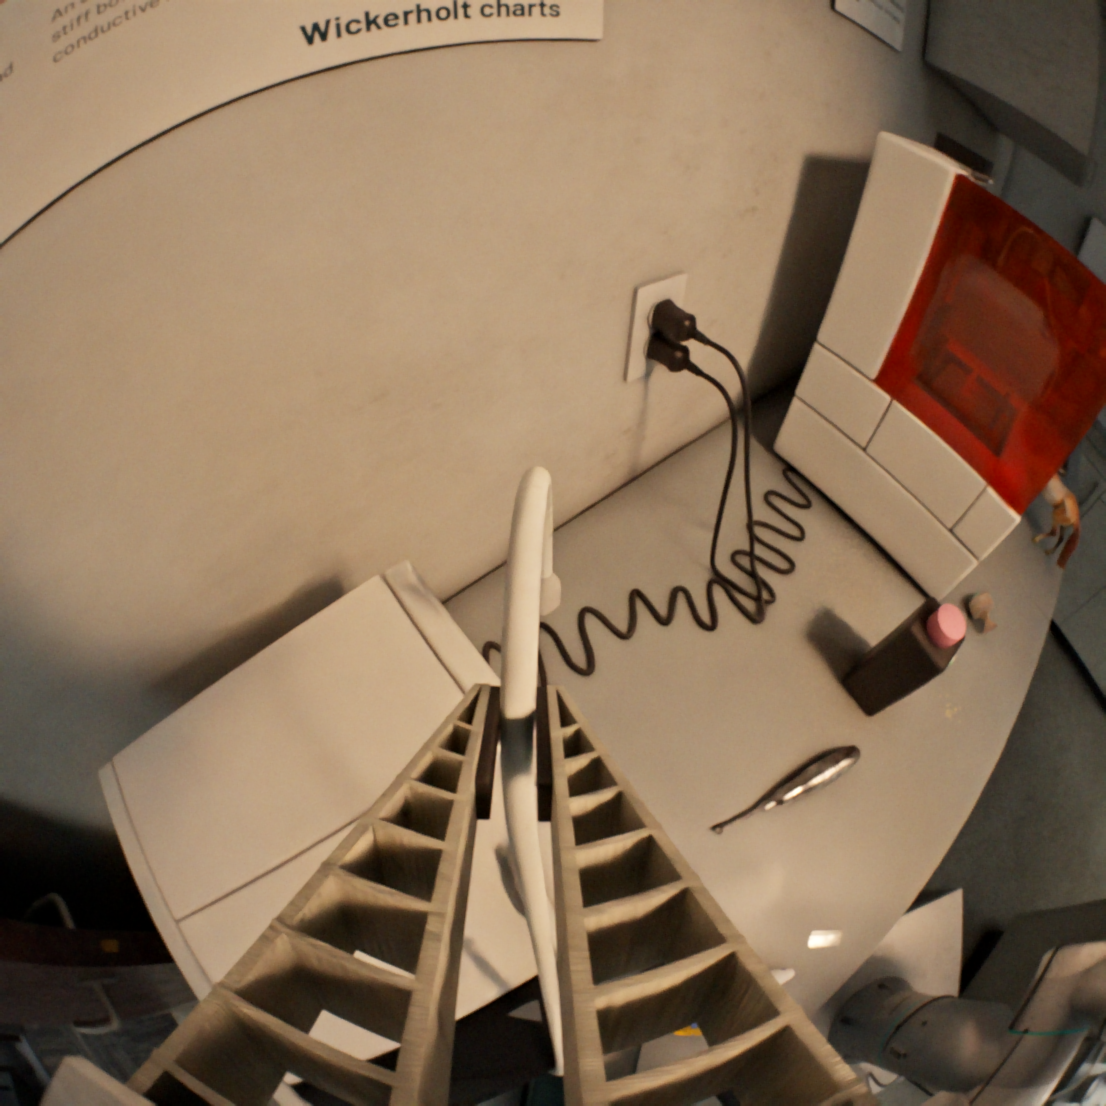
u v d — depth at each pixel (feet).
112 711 1.105
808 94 1.087
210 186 0.547
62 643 0.855
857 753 1.500
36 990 0.493
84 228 0.425
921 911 1.585
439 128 0.725
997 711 1.607
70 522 0.733
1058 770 3.744
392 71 0.574
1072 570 4.063
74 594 0.826
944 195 0.949
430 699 0.855
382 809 0.175
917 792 1.478
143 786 0.721
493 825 0.743
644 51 0.765
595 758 0.230
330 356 0.972
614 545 2.079
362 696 0.855
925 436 1.554
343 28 0.442
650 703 1.735
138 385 0.700
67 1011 0.824
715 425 2.471
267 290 0.771
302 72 0.475
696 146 1.091
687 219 1.306
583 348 1.472
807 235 1.744
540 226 1.053
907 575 1.992
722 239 1.466
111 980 0.778
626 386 1.753
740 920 1.307
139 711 1.194
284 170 0.617
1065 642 4.600
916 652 1.331
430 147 0.749
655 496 2.211
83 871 1.376
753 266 1.686
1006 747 4.074
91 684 0.993
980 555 1.546
